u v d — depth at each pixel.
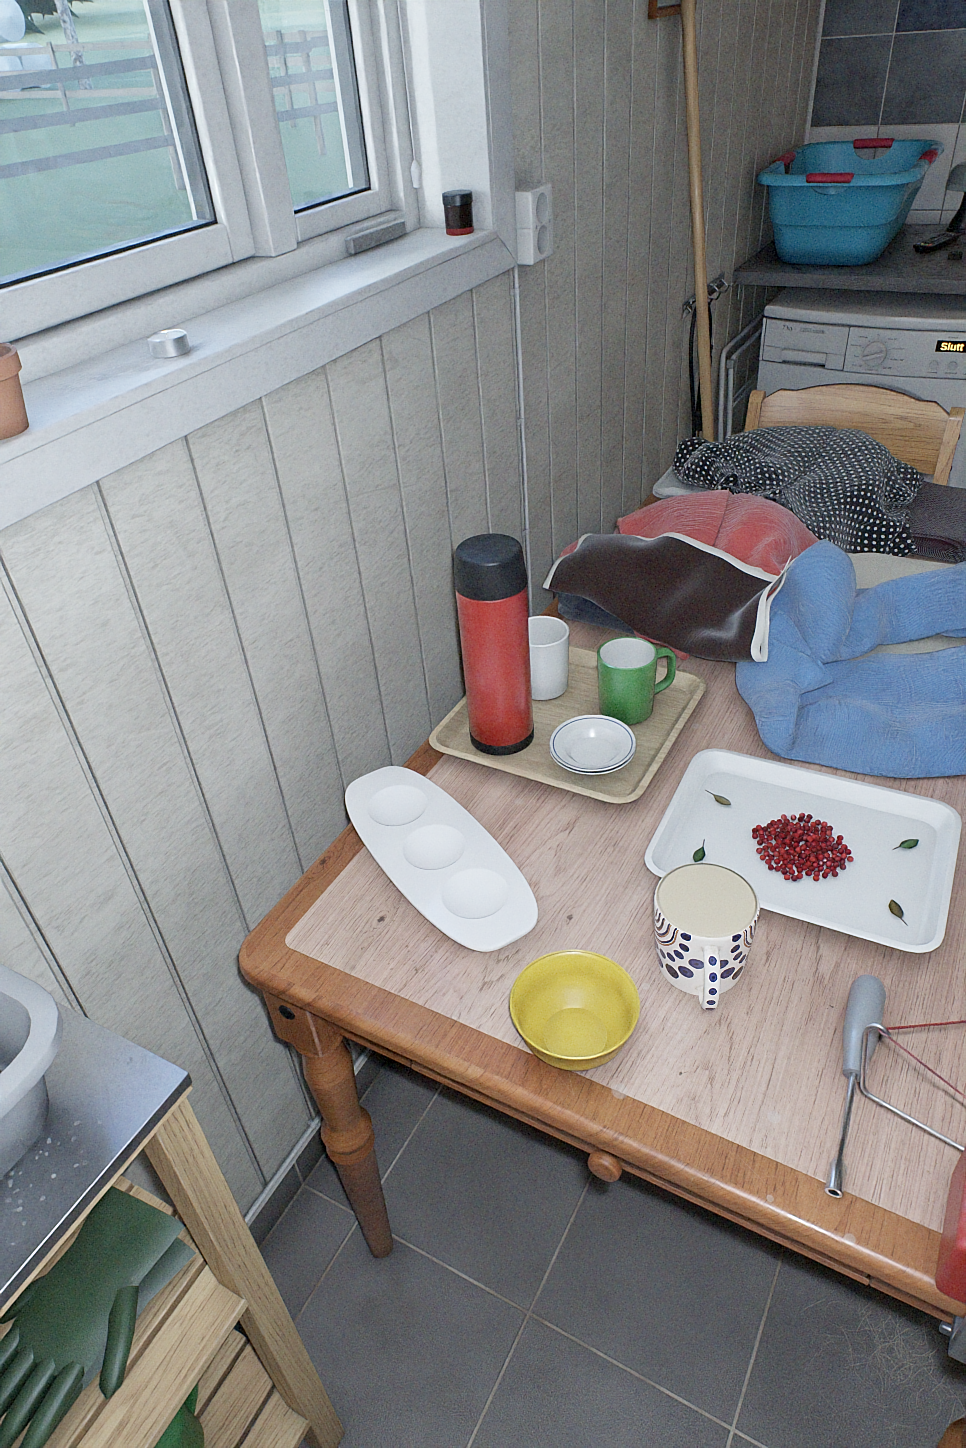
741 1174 0.792
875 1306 1.349
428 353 1.287
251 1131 1.383
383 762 1.454
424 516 1.381
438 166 1.310
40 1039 0.662
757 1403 1.268
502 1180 1.530
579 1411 1.275
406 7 1.214
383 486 1.271
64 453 0.815
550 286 1.547
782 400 1.844
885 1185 0.776
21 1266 0.639
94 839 0.974
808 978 0.940
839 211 2.237
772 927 0.993
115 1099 0.733
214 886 1.166
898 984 0.927
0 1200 0.676
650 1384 1.294
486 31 1.198
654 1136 0.824
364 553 1.271
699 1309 1.362
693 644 1.320
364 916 1.046
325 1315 1.391
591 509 1.943
